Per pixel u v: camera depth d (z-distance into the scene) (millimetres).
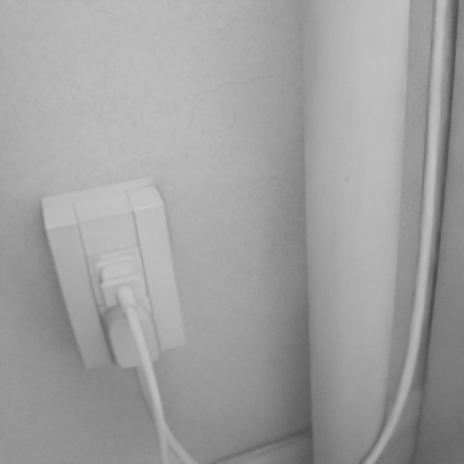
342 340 415
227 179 444
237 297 479
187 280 453
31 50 354
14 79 353
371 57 349
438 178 541
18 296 391
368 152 367
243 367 504
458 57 491
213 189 441
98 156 393
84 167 391
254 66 428
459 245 525
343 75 352
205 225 446
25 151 369
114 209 375
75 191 392
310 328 437
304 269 502
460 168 509
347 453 458
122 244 379
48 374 419
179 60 402
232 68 421
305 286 508
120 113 393
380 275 403
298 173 471
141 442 479
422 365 617
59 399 429
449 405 573
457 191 517
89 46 371
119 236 376
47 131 372
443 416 586
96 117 386
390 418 461
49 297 403
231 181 446
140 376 398
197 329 470
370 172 372
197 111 418
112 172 401
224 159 438
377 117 362
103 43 375
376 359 429
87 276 373
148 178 411
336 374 428
